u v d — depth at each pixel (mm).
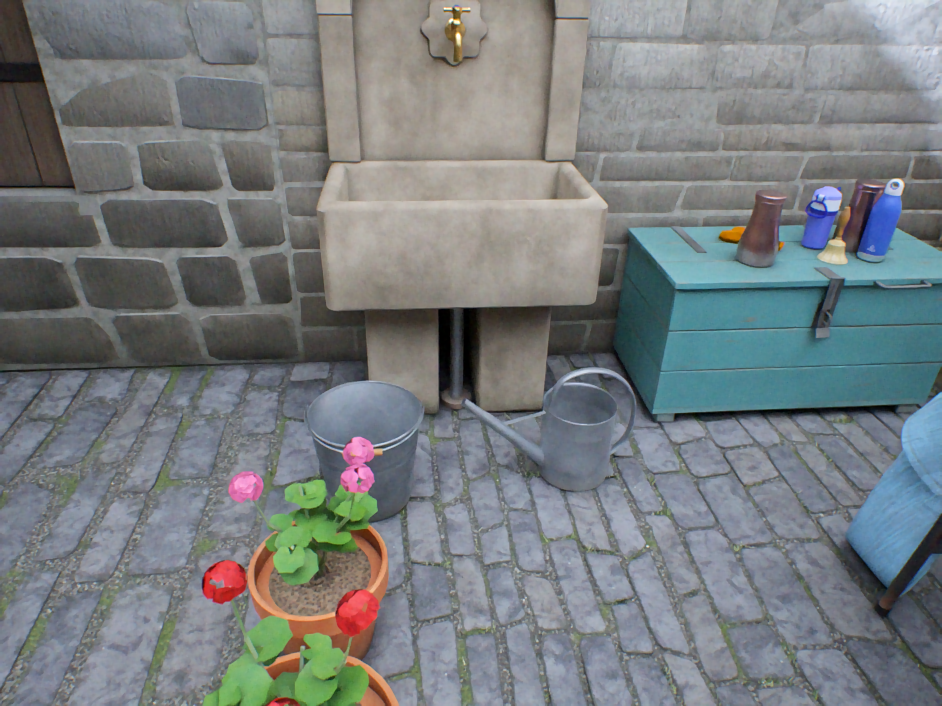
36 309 2137
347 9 1700
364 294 1679
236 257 2111
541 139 1948
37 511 1680
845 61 1978
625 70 1933
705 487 1802
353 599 790
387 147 1918
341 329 2278
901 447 1976
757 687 1305
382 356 1938
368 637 1300
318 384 2204
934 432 1210
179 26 1770
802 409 2136
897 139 2116
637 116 2004
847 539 1575
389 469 1574
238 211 2031
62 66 1793
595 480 1772
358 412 1768
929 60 1999
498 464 1876
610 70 1931
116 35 1762
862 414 2119
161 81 1833
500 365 1991
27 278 2075
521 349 1970
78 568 1523
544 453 1782
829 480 1837
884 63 1991
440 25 1751
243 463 1857
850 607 1470
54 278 2084
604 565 1560
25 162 1979
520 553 1586
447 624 1414
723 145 2074
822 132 2081
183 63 1816
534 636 1396
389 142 1912
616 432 2010
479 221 1609
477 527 1662
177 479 1793
